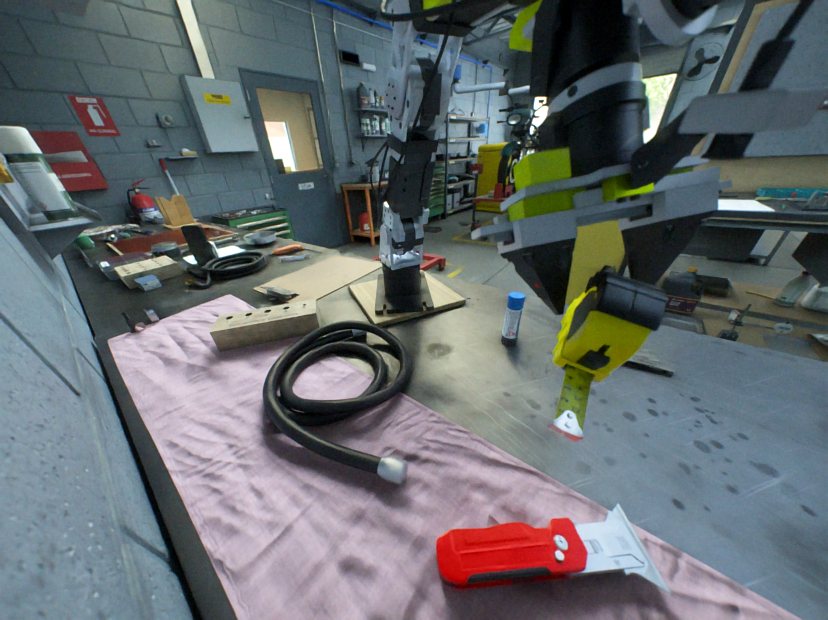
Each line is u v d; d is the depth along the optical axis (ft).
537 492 0.890
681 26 0.489
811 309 5.703
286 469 1.008
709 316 5.745
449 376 1.382
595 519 0.815
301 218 12.588
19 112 6.421
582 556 0.690
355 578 0.735
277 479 0.978
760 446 0.977
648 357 1.374
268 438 1.128
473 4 0.574
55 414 0.731
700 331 5.242
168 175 8.617
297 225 12.539
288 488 0.948
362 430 1.133
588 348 0.639
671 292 5.792
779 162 4.680
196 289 2.790
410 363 1.431
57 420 0.720
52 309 1.471
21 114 6.448
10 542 0.373
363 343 1.676
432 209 17.533
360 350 1.554
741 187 5.048
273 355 1.619
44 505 0.477
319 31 10.873
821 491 0.845
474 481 0.930
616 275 0.632
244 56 9.298
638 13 0.512
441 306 1.943
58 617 0.367
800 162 4.555
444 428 1.117
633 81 0.571
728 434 1.024
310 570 0.755
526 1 0.700
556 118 0.637
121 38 7.231
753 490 0.859
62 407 0.799
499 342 1.600
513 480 0.927
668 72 18.484
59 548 0.446
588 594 0.681
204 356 1.655
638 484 0.895
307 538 0.820
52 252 2.101
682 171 0.670
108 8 6.942
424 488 0.921
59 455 0.622
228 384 1.426
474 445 1.044
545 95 0.674
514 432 1.087
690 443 1.003
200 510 0.906
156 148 8.329
